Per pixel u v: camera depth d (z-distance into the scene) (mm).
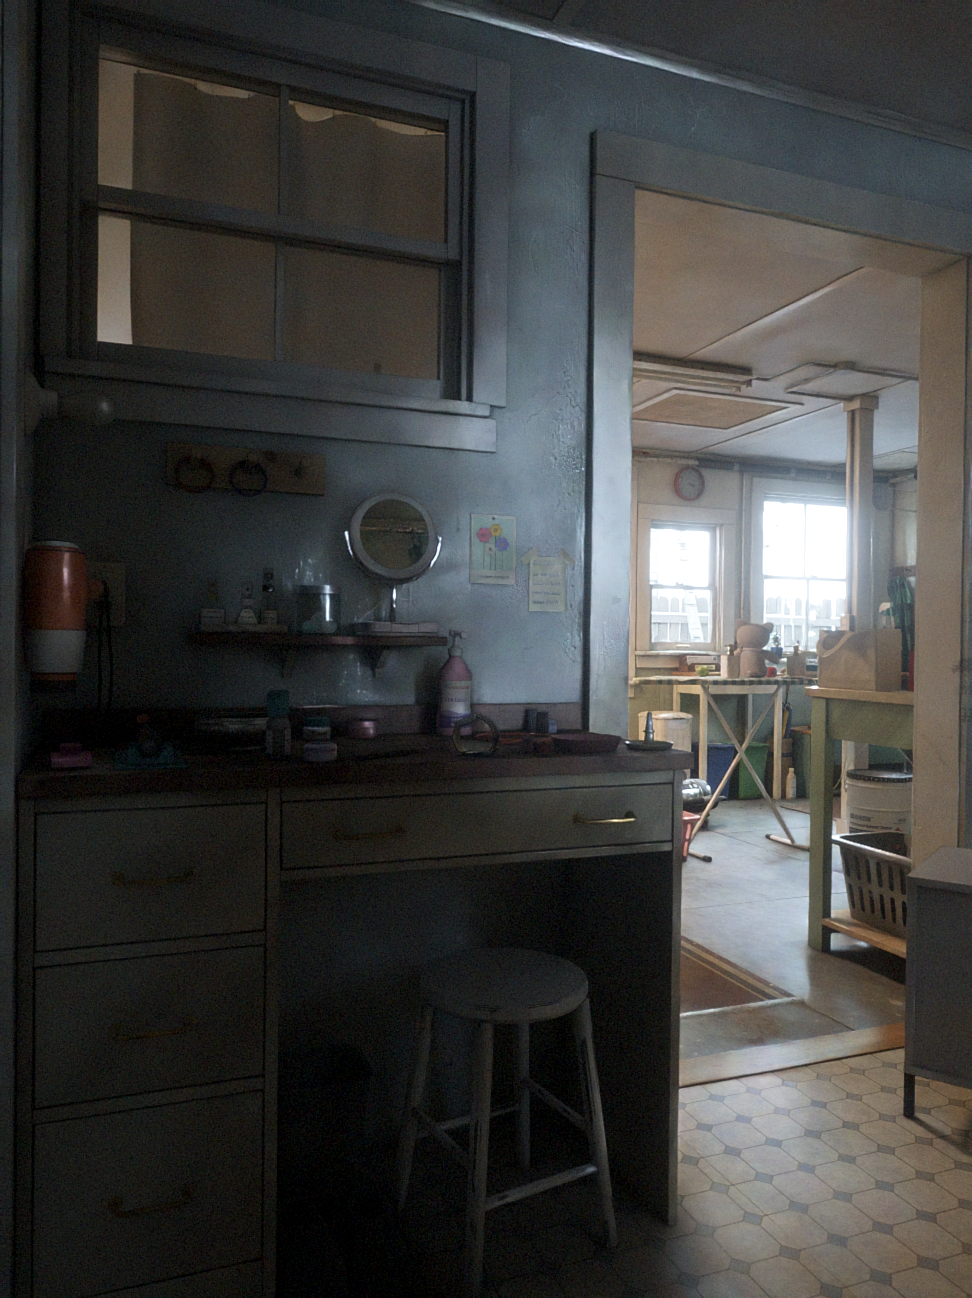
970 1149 1943
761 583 6726
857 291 3523
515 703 2015
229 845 1393
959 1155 1919
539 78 2030
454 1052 1991
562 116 2051
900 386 4793
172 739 1768
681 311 3755
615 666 2093
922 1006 2059
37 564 1319
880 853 3000
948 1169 1867
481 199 1968
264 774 1390
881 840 3309
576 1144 1944
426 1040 1690
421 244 1954
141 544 1756
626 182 2086
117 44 1741
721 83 2186
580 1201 1745
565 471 2065
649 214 2241
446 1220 1683
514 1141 1953
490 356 1979
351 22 1883
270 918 1415
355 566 1901
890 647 3014
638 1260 1580
